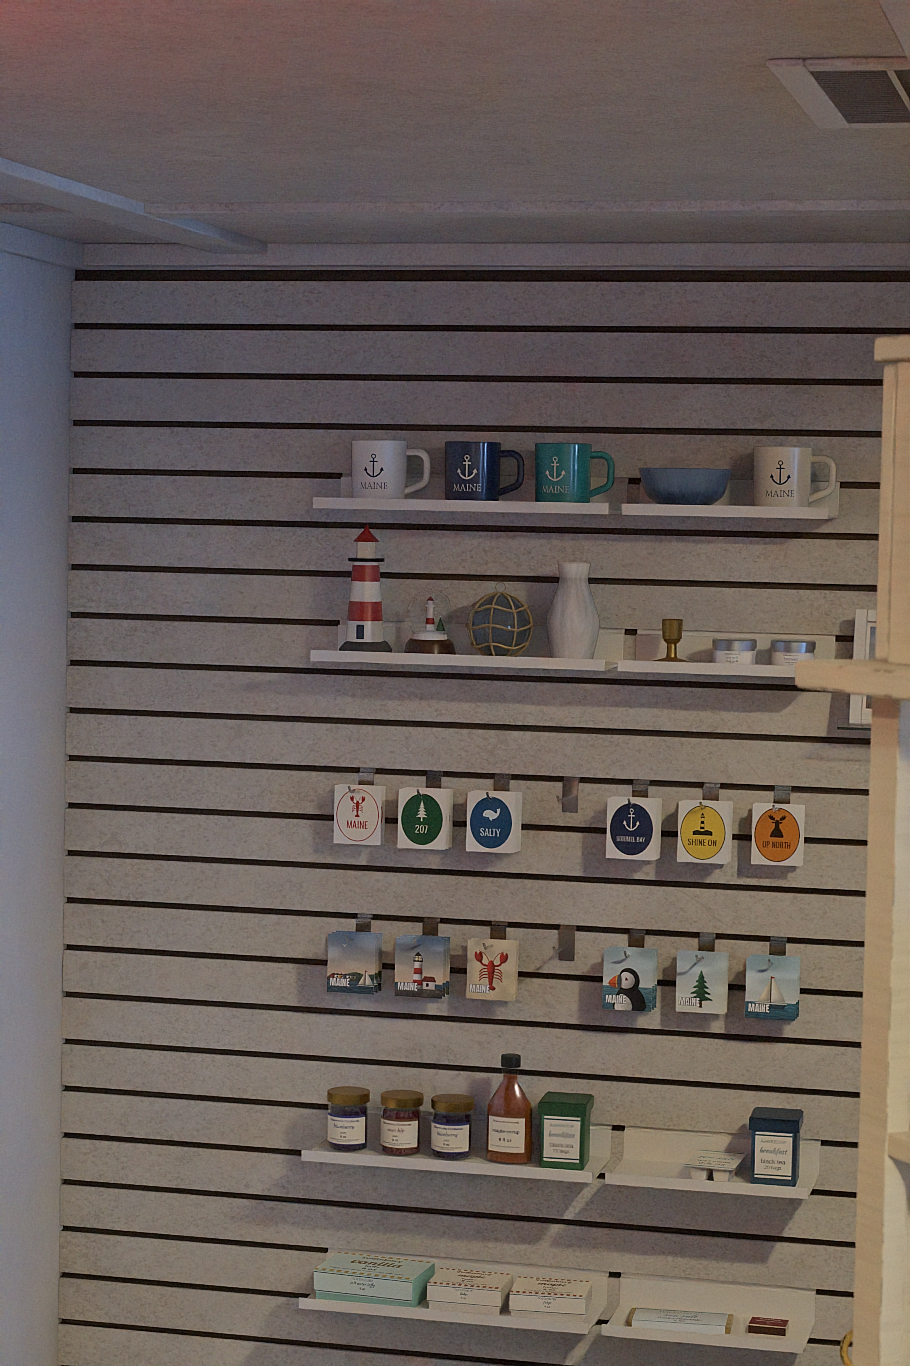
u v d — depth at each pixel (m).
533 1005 4.396
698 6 2.296
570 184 3.556
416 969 4.364
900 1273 1.417
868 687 1.366
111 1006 4.559
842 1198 4.299
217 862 4.520
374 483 4.288
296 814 4.486
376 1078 4.462
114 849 4.543
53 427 4.458
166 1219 4.557
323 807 4.457
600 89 2.755
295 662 4.455
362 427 4.426
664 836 4.341
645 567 4.317
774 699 4.282
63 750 4.547
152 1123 4.554
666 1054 4.351
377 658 4.268
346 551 4.426
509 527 4.380
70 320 4.512
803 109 2.861
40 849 4.467
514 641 4.260
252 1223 4.523
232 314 4.448
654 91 2.761
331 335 4.412
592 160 3.310
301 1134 4.496
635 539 4.318
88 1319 4.598
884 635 1.406
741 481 4.282
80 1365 4.606
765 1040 4.331
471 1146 4.429
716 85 2.714
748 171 3.383
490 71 2.657
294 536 4.444
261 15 2.381
